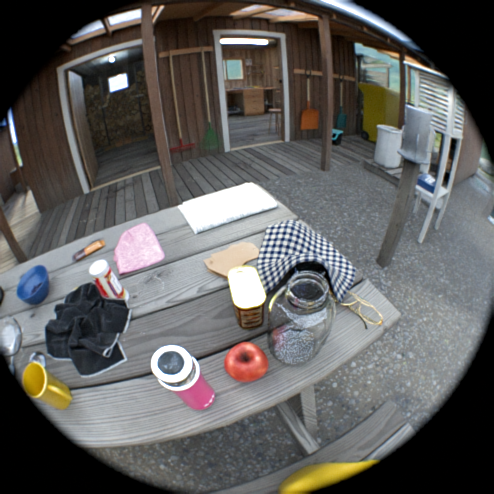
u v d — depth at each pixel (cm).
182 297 53.6
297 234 62.8
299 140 403.9
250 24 247.5
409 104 364.0
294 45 290.1
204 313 49.9
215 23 231.1
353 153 347.6
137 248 68.3
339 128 427.3
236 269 48.5
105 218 233.7
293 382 36.1
